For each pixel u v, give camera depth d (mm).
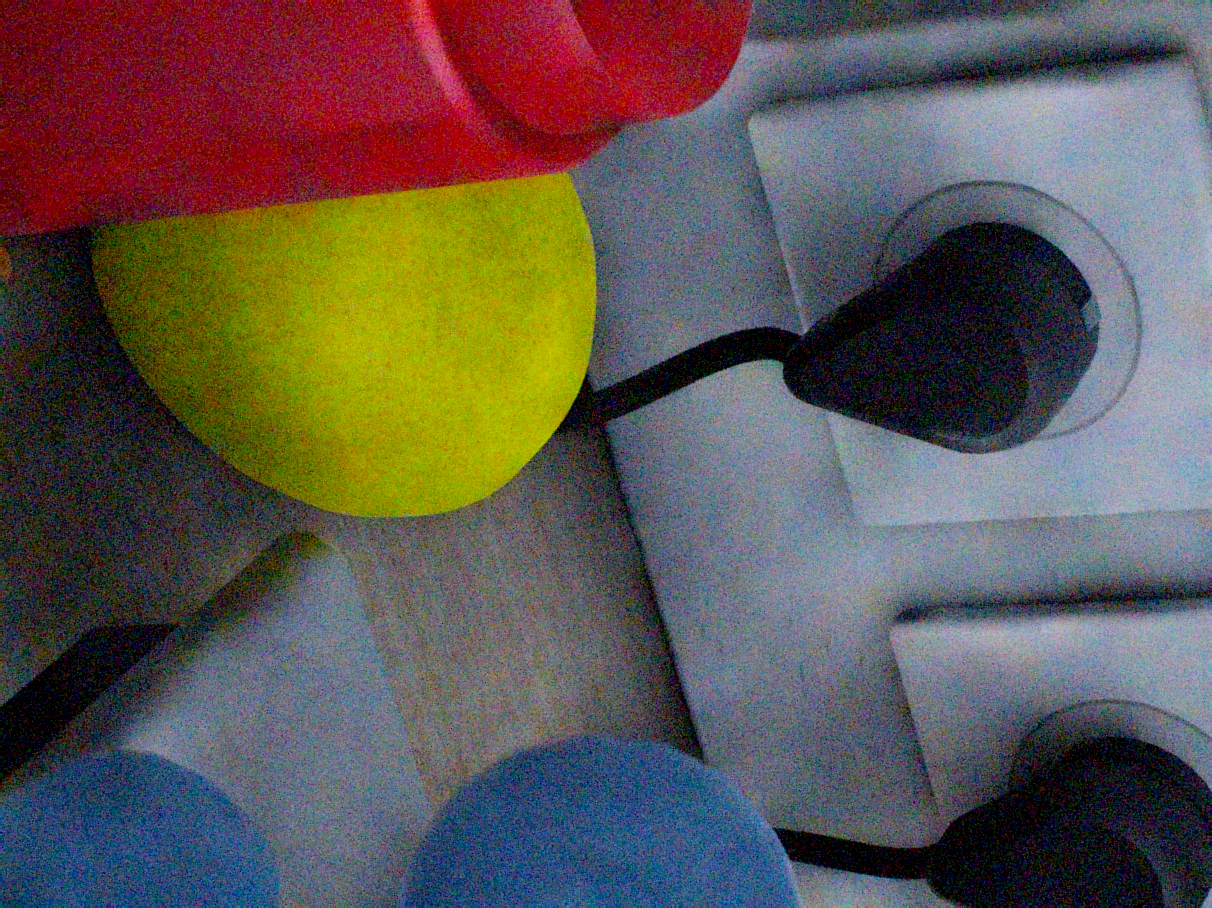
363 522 643
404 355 551
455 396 559
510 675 681
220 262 544
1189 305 629
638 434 707
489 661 676
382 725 537
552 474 698
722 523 707
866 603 700
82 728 489
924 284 624
